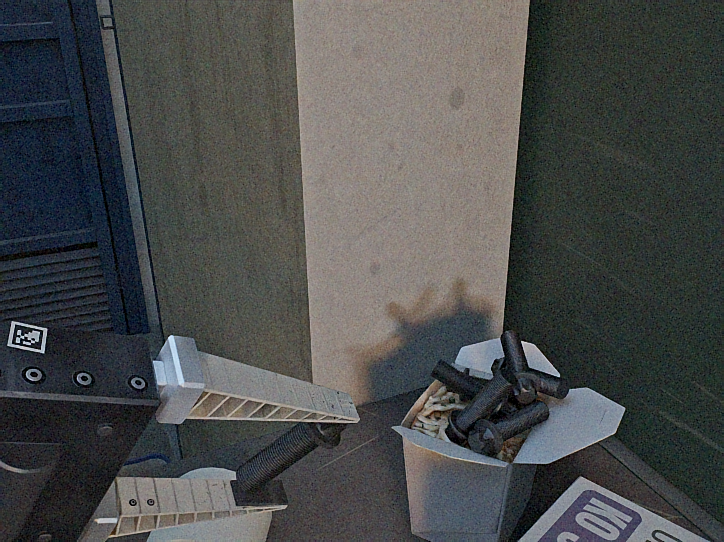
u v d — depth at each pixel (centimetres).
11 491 27.4
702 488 62.4
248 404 33.2
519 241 79.4
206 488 38.7
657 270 62.1
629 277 65.3
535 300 78.9
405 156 68.1
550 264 75.3
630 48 59.9
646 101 59.5
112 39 238.2
